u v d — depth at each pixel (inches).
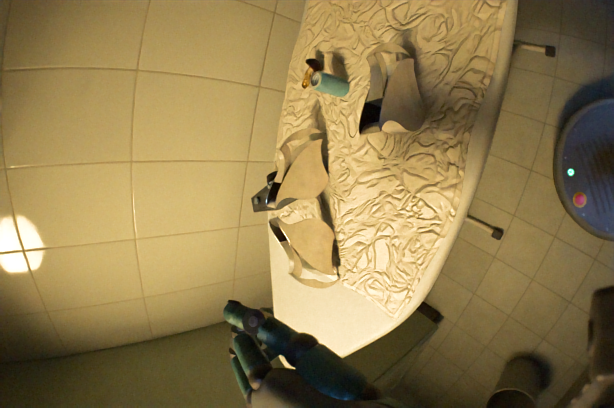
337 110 16.24
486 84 8.83
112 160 18.51
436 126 11.13
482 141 9.52
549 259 28.38
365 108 9.94
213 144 23.78
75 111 14.97
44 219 16.04
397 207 13.39
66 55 12.66
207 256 28.64
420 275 12.44
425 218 12.09
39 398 14.39
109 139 17.68
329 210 17.64
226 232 28.93
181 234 25.53
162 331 28.71
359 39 14.04
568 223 25.88
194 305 30.29
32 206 14.98
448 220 11.11
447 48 9.92
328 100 16.80
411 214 12.73
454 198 10.79
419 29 10.85
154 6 15.03
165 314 28.05
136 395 20.44
